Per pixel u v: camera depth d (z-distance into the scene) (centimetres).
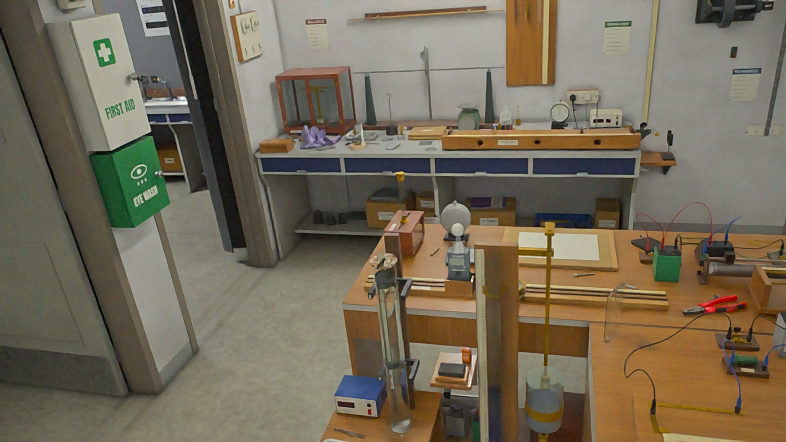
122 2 546.6
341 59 400.3
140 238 277.1
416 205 434.7
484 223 395.0
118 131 244.3
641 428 138.6
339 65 402.5
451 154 341.6
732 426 136.8
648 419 140.9
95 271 265.6
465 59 379.6
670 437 135.1
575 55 362.0
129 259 270.5
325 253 417.4
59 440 270.5
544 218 407.1
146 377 288.9
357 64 399.0
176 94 557.9
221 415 276.3
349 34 391.4
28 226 257.9
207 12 335.6
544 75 364.2
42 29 220.6
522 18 358.9
